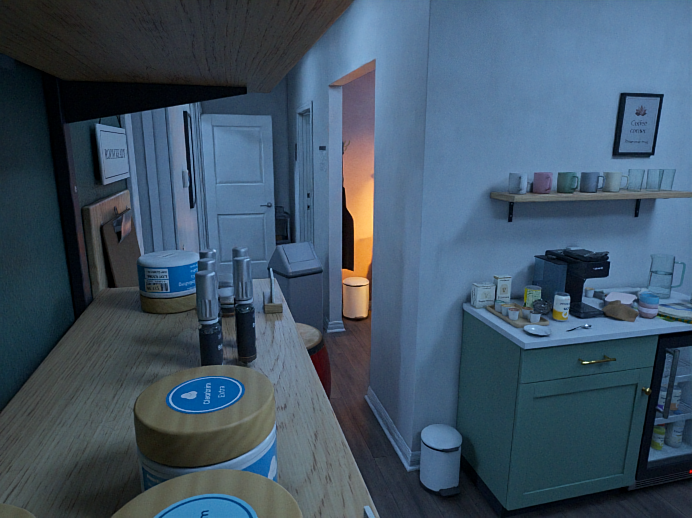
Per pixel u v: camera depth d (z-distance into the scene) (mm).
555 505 2261
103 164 726
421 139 2178
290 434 324
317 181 4575
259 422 238
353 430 2870
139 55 390
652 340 2098
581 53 2247
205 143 5606
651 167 2496
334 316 4401
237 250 439
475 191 2270
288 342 478
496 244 2365
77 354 448
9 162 434
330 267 4283
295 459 298
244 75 495
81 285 584
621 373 2096
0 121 420
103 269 697
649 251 2620
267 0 243
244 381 267
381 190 2761
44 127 526
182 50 369
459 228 2293
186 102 575
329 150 4043
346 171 4650
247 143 5711
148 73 485
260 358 441
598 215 2480
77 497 265
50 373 410
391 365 2760
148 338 486
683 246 2673
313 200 4815
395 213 2558
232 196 5811
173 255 573
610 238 2533
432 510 2238
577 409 2089
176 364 428
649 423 2211
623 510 2244
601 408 2124
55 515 252
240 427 229
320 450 307
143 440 229
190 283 563
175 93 570
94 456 300
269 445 249
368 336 4304
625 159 2444
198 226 3546
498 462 2161
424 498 2315
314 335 2822
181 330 508
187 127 2704
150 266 542
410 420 2511
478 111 2182
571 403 2072
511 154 2274
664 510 2245
